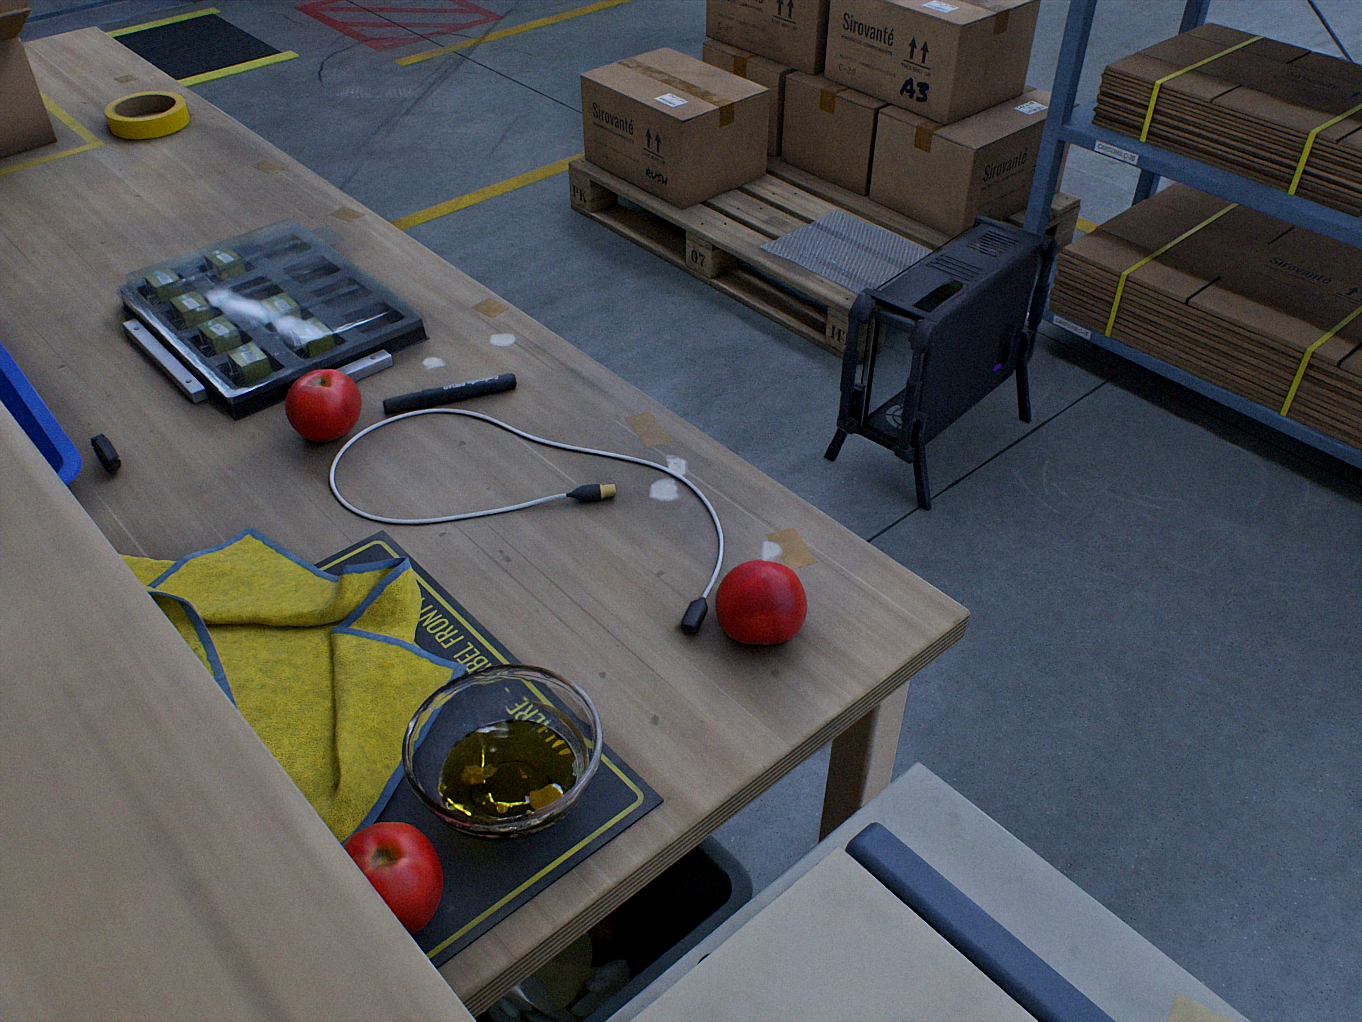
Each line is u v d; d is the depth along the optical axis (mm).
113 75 1676
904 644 839
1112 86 2199
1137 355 2353
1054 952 715
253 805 86
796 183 2918
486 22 4191
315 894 81
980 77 2619
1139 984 699
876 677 816
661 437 1024
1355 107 2030
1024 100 2734
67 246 1294
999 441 2324
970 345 2105
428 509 954
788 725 785
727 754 767
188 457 1008
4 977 76
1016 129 2610
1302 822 1656
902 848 461
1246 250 2364
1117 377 2489
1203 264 2322
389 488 974
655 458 1002
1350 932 1530
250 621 844
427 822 726
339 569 898
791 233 2712
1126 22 4146
